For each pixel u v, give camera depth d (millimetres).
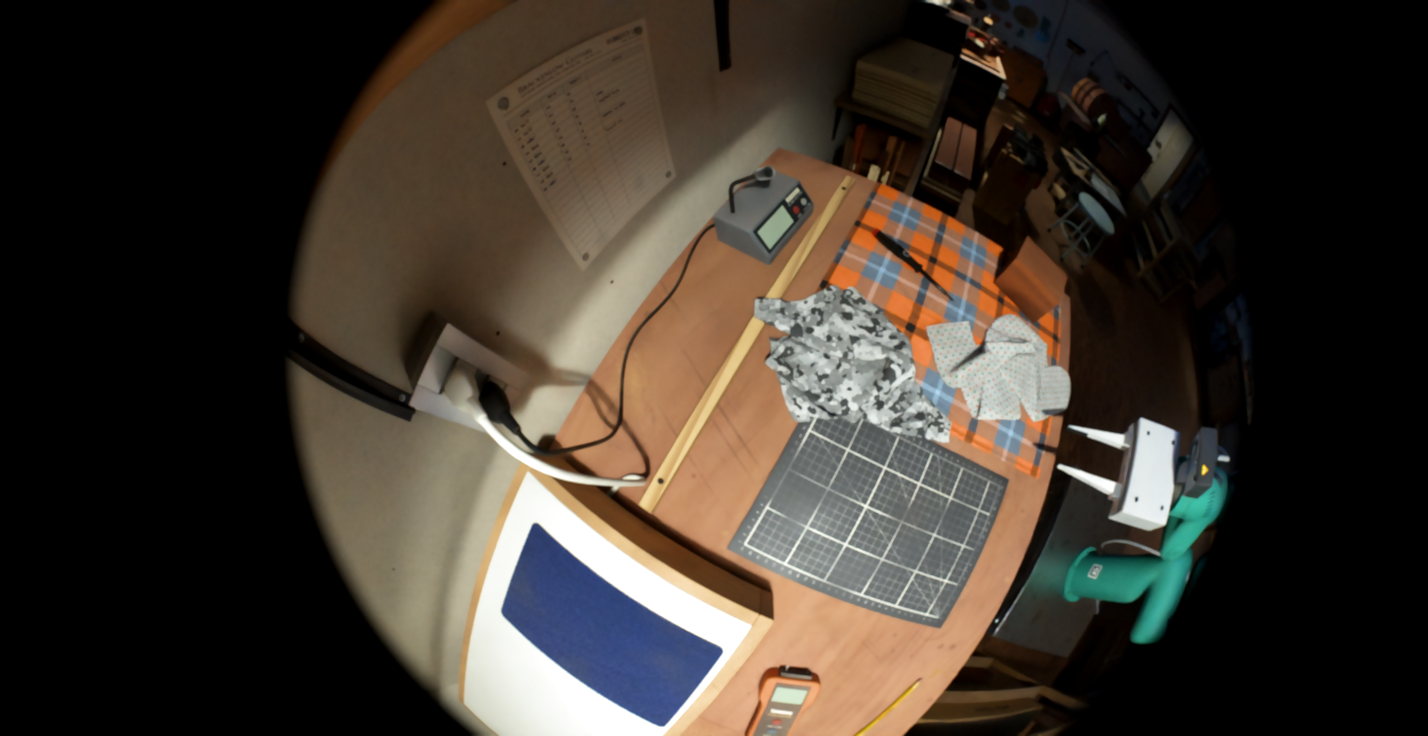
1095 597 247
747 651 215
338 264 56
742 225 419
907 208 513
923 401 382
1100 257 1705
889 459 364
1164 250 1235
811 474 359
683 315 436
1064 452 1182
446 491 206
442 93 79
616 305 407
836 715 228
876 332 404
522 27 95
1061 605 318
